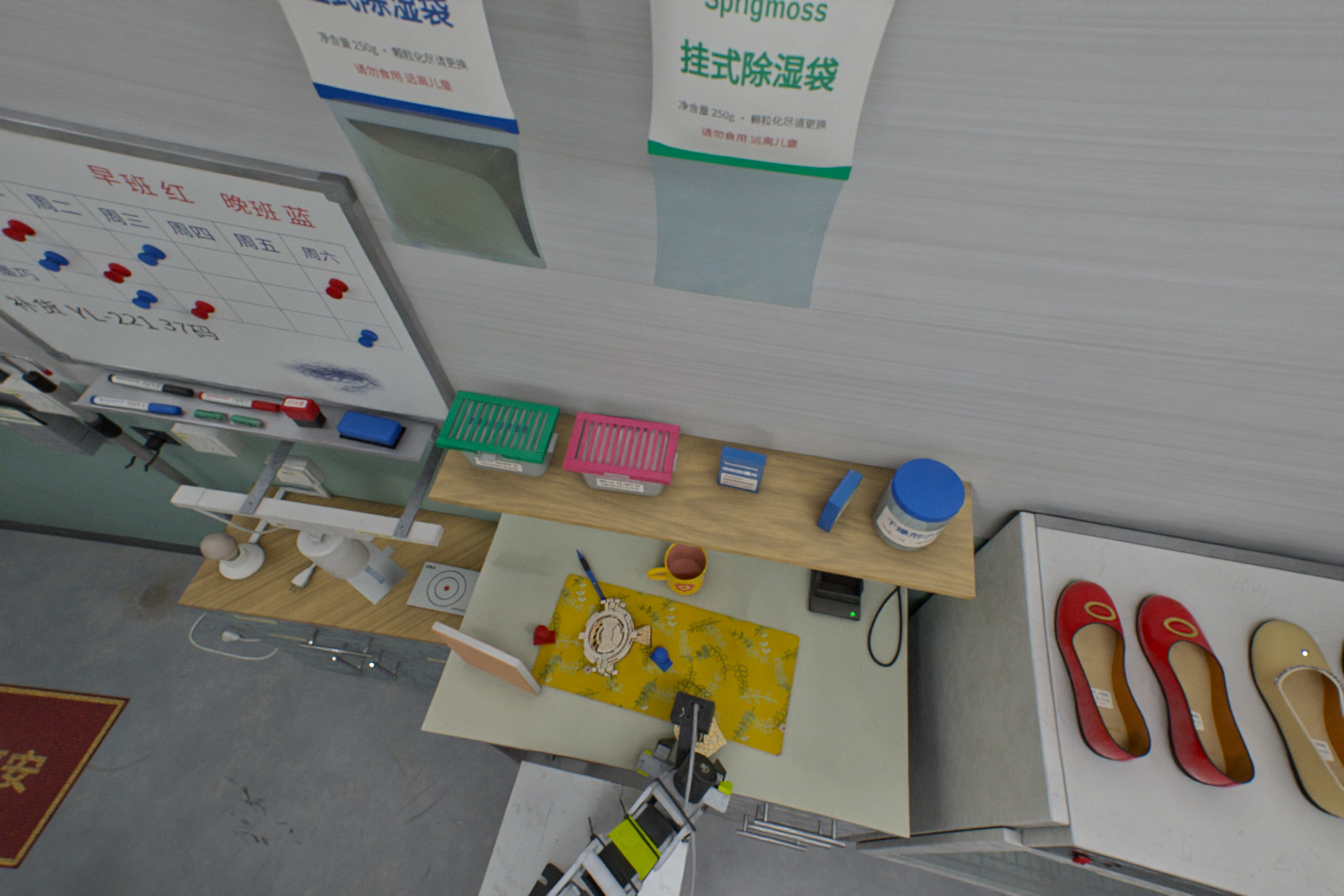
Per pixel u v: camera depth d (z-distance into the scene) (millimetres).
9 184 991
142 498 2061
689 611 1467
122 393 1369
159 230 1007
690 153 549
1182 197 697
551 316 1014
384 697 2266
